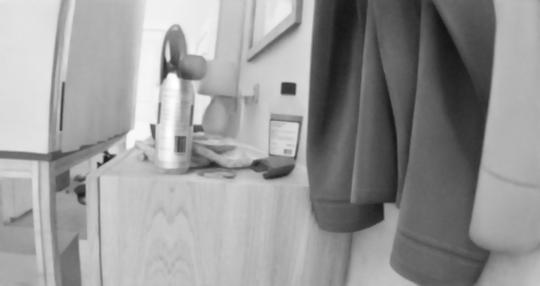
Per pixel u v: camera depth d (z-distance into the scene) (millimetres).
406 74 325
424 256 298
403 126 329
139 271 470
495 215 192
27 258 944
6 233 1072
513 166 173
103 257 456
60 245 1061
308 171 480
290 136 704
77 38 589
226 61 1456
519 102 158
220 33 1736
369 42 349
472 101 282
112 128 1057
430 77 292
